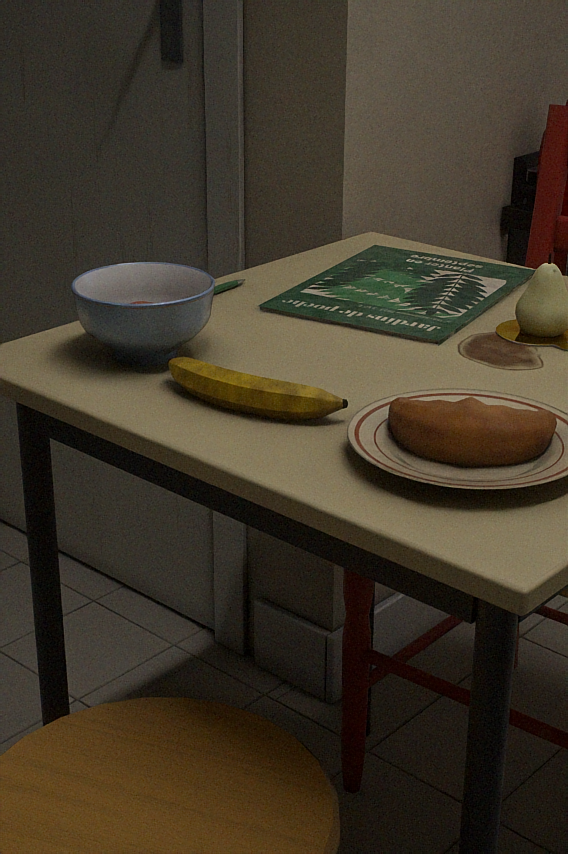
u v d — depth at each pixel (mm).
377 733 1893
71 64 1946
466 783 981
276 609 1980
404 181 1751
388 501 956
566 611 2208
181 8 1758
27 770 1117
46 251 2128
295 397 1076
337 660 1930
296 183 1708
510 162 1939
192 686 1997
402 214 1769
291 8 1626
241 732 1167
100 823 1056
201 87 1776
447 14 1721
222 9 1689
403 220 1774
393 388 1162
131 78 1866
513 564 871
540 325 1269
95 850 1028
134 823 1056
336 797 1094
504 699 942
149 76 1840
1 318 2275
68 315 2139
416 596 962
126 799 1083
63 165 2031
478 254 1942
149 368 1204
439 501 956
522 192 1981
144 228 1945
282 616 1970
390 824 1714
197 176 1834
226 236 1810
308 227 1717
